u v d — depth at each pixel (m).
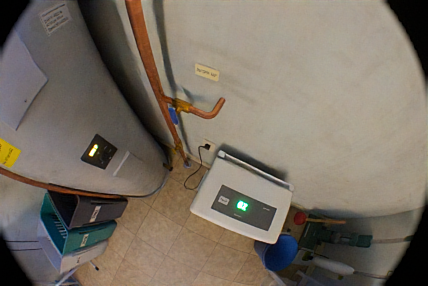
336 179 0.332
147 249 0.736
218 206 0.401
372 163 0.170
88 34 0.171
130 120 0.458
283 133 0.320
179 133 0.716
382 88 0.068
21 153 0.071
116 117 0.354
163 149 1.096
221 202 0.406
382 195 0.183
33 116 0.086
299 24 0.104
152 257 0.710
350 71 0.103
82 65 0.174
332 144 0.240
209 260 0.738
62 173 0.201
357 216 0.464
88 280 0.412
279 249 0.707
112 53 0.334
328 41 0.096
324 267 0.404
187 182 0.998
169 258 0.723
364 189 0.254
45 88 0.096
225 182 0.438
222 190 0.425
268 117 0.303
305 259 0.648
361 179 0.239
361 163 0.204
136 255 0.696
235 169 0.459
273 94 0.240
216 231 0.847
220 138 0.531
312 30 0.099
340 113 0.170
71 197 0.529
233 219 0.385
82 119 0.216
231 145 0.536
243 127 0.392
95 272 0.502
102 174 0.350
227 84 0.280
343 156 0.240
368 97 0.102
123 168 0.435
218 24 0.164
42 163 0.132
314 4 0.065
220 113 0.388
